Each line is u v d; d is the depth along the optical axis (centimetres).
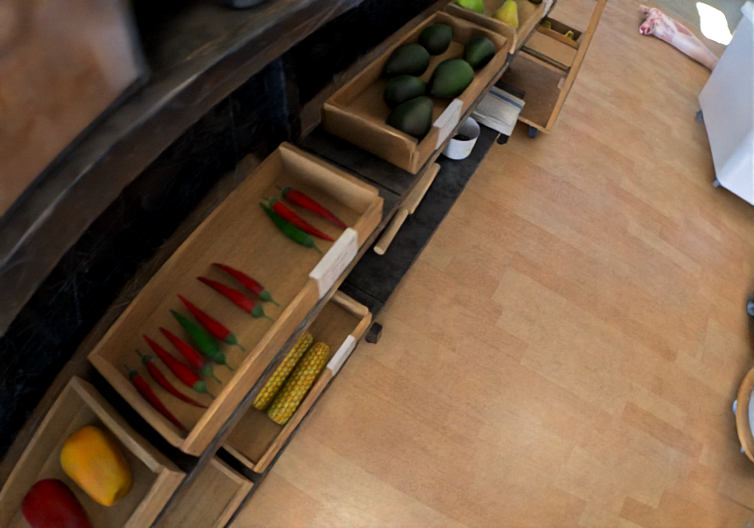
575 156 157.2
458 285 126.9
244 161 63.0
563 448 104.3
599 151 160.2
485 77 73.9
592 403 110.6
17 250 13.6
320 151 66.8
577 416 108.8
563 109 171.1
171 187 51.3
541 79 161.8
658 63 207.4
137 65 16.9
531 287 127.9
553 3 101.8
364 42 74.4
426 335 118.9
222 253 56.3
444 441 104.8
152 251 53.6
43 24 11.3
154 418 39.9
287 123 62.1
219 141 55.3
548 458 102.9
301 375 81.7
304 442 102.8
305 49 60.6
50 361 42.5
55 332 41.9
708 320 125.1
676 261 136.5
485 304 124.4
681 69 209.4
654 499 95.6
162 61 19.3
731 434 104.2
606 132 166.8
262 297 52.2
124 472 37.7
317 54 64.1
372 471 100.2
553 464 102.1
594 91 181.2
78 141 16.4
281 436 75.6
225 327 50.3
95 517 37.6
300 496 95.8
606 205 146.2
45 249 15.1
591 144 161.7
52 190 15.0
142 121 17.2
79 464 34.9
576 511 95.3
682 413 108.7
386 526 93.3
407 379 112.6
